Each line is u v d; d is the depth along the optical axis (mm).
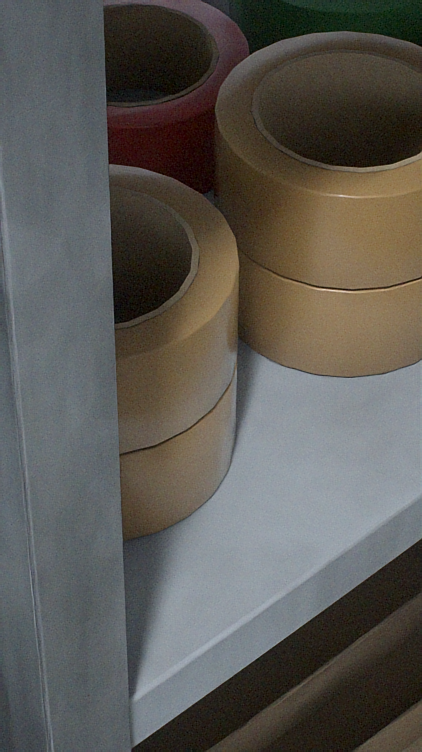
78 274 528
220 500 754
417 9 920
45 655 622
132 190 736
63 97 485
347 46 804
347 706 1168
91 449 577
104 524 604
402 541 767
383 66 800
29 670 638
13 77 469
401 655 1196
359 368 798
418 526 770
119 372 676
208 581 726
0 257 507
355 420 785
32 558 589
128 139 847
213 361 704
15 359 530
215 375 710
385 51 802
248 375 803
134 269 760
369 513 750
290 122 816
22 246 506
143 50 925
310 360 797
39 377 541
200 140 861
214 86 864
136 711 693
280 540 740
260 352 809
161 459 715
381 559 763
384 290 770
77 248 522
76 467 577
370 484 760
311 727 1157
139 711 695
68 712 652
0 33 457
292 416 786
